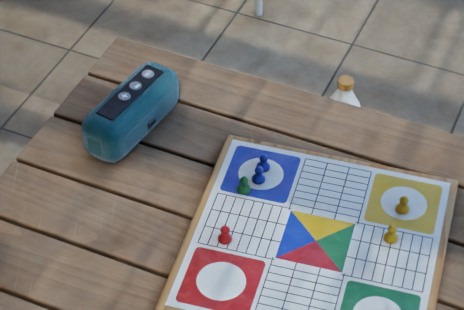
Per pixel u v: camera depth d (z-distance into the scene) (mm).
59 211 1407
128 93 1465
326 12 2951
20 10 2935
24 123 2611
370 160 1493
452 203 1412
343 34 2882
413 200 1414
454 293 1320
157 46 2832
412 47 2846
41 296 1307
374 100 2692
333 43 2853
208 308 1282
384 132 1526
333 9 2961
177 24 2901
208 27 2894
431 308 1288
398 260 1340
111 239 1374
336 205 1406
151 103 1474
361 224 1383
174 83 1510
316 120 1541
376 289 1307
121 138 1435
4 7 2944
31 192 1431
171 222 1396
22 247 1362
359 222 1385
